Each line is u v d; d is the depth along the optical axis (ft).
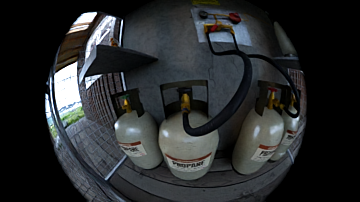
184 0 0.737
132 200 0.625
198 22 0.978
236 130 1.544
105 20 1.303
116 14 0.827
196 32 1.096
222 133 1.667
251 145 0.743
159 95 1.747
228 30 0.880
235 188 0.678
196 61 1.318
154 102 1.843
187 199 0.775
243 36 0.815
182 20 1.037
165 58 1.434
